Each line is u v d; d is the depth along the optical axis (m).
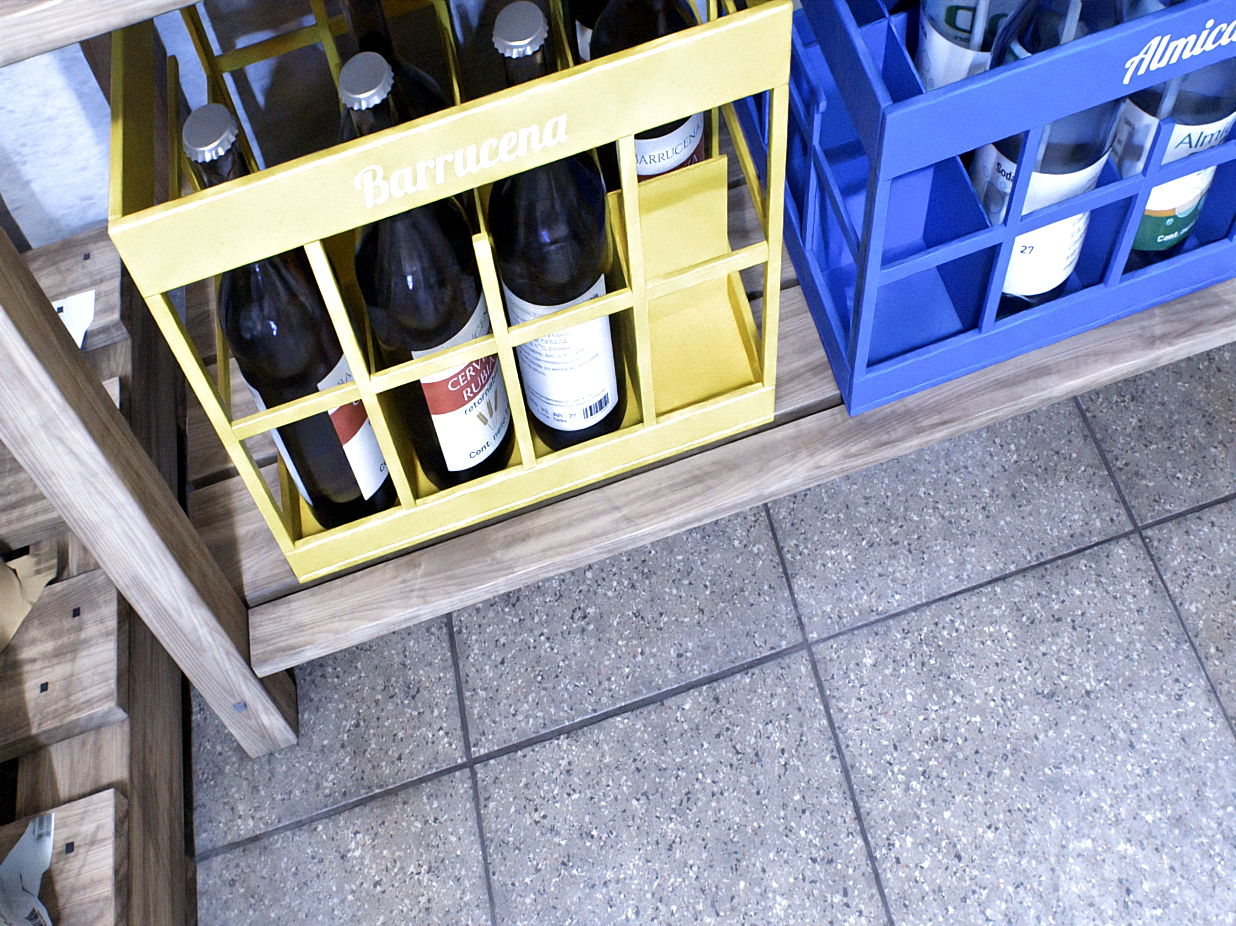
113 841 0.766
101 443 0.643
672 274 0.736
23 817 0.805
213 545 0.889
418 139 0.605
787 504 0.980
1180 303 0.878
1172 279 0.859
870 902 0.828
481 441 0.827
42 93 0.941
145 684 0.871
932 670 0.900
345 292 0.814
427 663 0.956
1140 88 0.702
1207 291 0.879
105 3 0.460
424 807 0.901
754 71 0.632
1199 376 0.987
